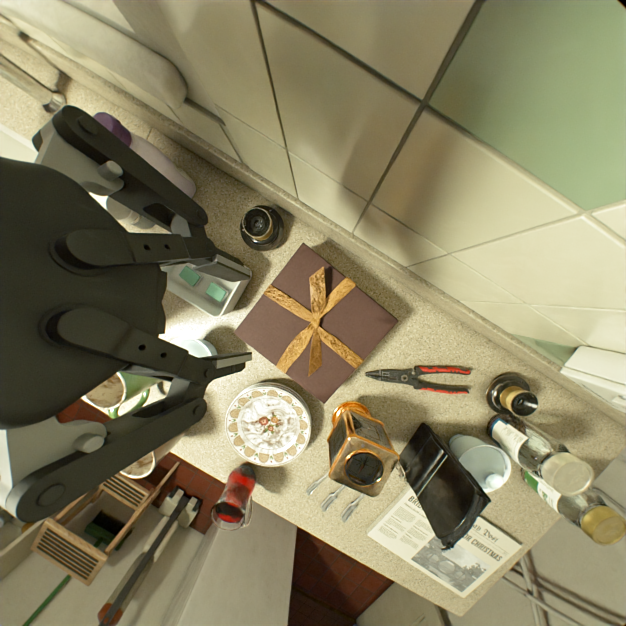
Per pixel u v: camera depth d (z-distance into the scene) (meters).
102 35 0.172
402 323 0.369
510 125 0.081
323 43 0.093
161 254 0.084
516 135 0.083
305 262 0.306
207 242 0.115
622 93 0.057
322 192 0.229
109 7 0.166
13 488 0.051
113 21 0.168
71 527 1.221
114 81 0.272
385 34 0.077
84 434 0.065
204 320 0.386
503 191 0.108
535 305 0.192
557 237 0.114
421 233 0.190
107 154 0.073
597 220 0.096
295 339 0.319
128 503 1.215
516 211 0.114
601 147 0.071
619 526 0.280
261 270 0.369
